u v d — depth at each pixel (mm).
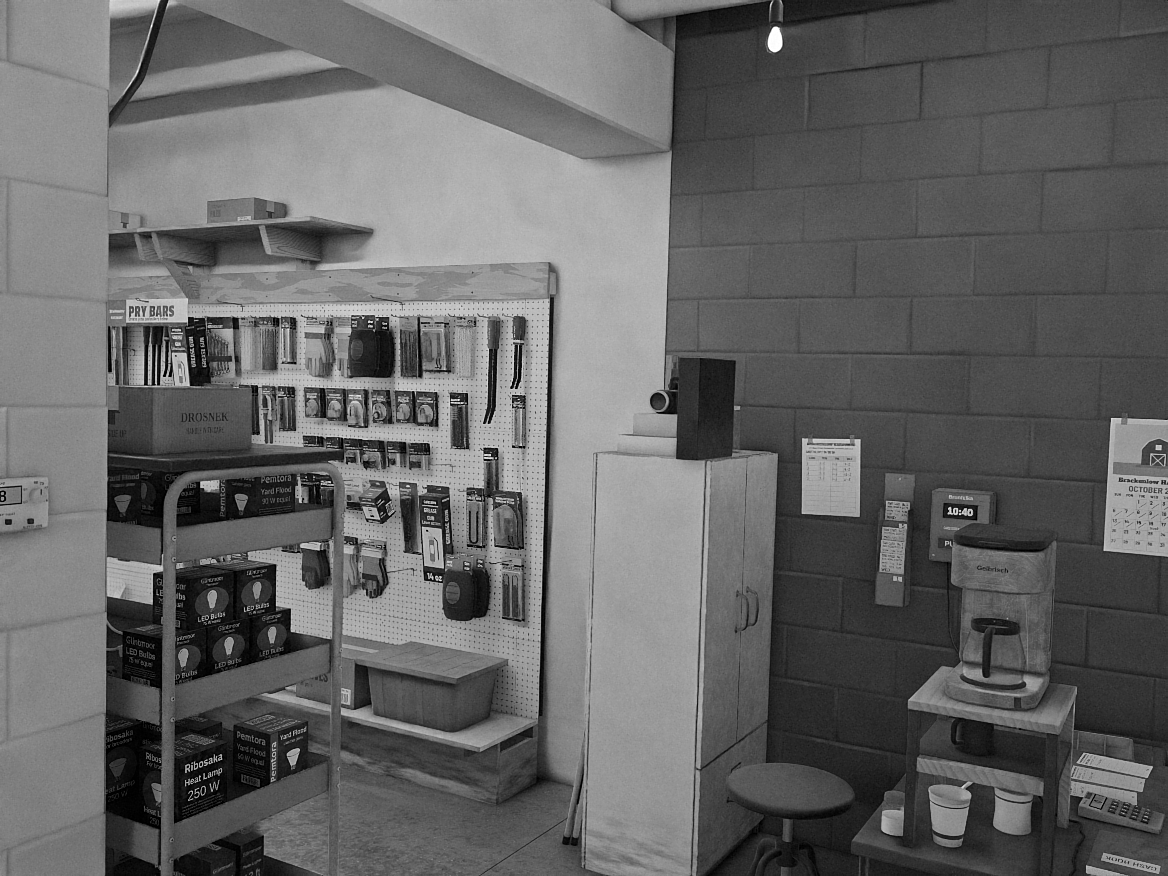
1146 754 3317
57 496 2012
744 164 4041
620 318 4326
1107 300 3442
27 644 1975
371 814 4159
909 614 3788
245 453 2357
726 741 3699
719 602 3578
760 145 4007
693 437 3426
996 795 2416
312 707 4605
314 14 2714
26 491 1933
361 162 4978
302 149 5160
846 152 3847
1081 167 3470
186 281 5390
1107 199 3433
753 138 4023
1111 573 3462
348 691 4590
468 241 4689
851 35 3825
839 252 3871
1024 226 3558
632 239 4288
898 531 3748
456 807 4251
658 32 4153
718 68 4081
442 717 4327
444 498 4609
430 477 4773
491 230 4626
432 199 4780
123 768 2431
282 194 5235
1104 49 3424
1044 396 3545
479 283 4582
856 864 3846
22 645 1967
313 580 5041
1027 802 2383
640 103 3949
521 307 4503
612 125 3797
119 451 2269
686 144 4157
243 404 2471
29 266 1940
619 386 4339
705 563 3480
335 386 5043
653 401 3687
